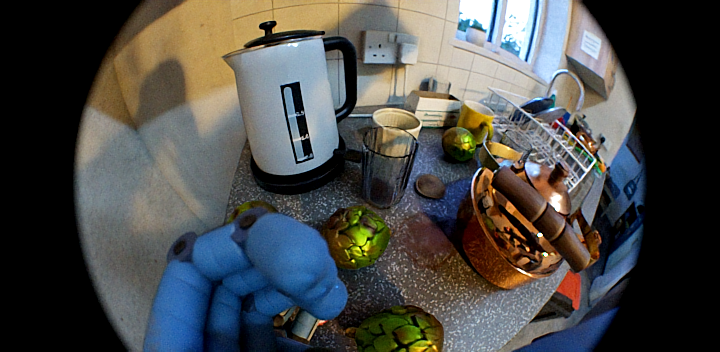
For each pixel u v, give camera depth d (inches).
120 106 6.59
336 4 11.12
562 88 23.67
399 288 7.44
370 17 12.73
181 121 13.77
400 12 12.65
